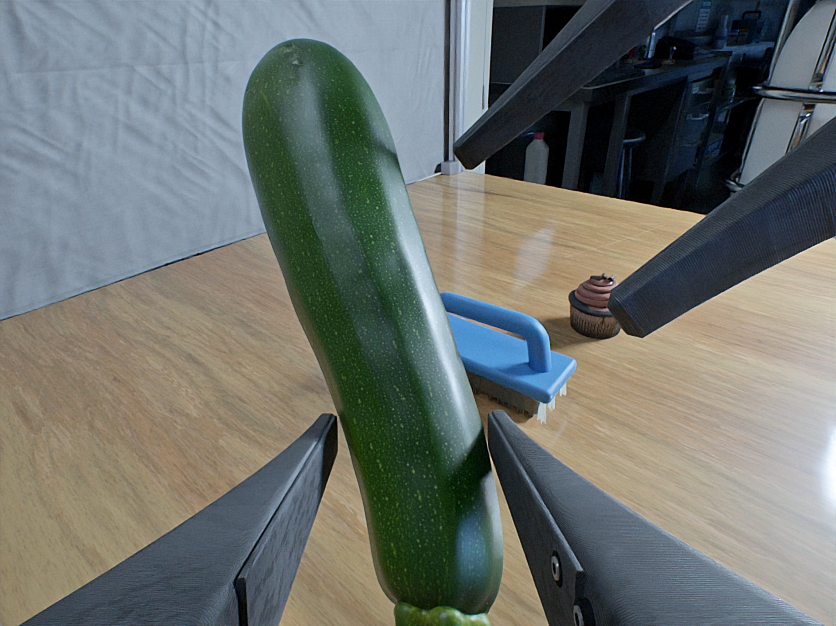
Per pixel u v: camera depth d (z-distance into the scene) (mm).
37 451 413
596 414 438
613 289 93
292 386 480
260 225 832
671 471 382
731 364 499
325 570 318
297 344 543
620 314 92
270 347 539
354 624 289
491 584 114
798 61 1044
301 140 148
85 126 607
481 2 1236
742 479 375
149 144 669
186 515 355
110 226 661
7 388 486
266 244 795
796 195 81
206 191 746
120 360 523
